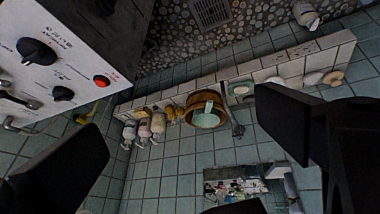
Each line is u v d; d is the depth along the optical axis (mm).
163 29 1022
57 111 542
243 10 929
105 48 380
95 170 76
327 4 904
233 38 1068
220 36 1060
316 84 834
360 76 773
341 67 743
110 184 979
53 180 55
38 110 538
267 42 972
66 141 64
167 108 957
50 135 771
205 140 962
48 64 359
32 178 50
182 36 1062
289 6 912
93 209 865
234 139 889
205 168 883
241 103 974
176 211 841
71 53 354
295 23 947
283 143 67
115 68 392
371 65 775
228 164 841
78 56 360
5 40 333
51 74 405
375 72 755
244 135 875
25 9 284
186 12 937
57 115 679
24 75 410
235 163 828
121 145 1022
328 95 791
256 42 1007
